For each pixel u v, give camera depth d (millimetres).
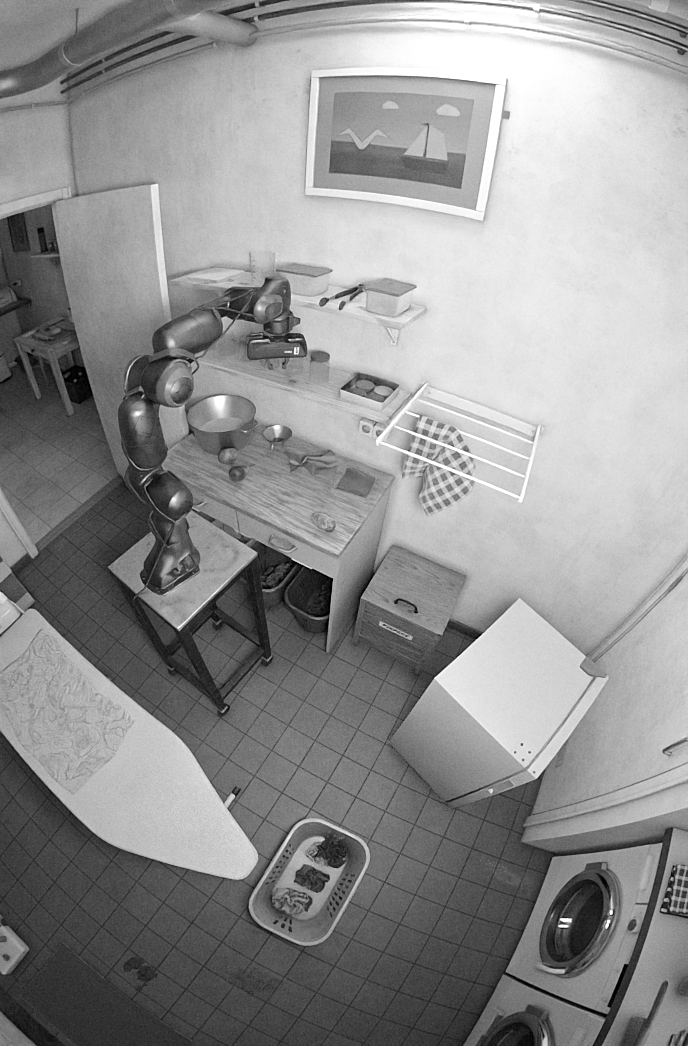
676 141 578
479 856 1424
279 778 1670
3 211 1297
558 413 1287
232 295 1124
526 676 1220
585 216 861
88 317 1953
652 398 1072
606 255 899
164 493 1070
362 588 2237
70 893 1117
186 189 1363
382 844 1476
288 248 1374
